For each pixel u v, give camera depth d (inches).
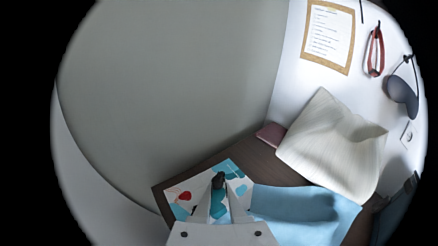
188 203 6.35
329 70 9.60
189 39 5.46
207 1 4.13
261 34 9.17
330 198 6.61
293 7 8.19
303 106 14.17
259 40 9.51
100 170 3.41
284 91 15.62
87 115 2.09
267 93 16.17
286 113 16.65
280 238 4.42
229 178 8.88
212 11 4.95
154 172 8.36
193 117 9.24
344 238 2.62
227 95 10.82
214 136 12.55
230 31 6.99
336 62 8.26
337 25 5.54
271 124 16.62
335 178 6.98
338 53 7.52
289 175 9.63
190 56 6.28
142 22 2.57
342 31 5.53
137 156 6.43
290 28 10.55
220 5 4.88
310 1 5.79
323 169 7.81
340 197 5.74
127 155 5.62
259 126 19.96
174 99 7.16
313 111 9.37
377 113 5.81
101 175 3.47
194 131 10.08
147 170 7.64
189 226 2.43
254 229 2.60
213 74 8.45
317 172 7.77
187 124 9.12
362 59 5.43
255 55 10.41
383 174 4.74
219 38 6.84
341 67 8.08
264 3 6.59
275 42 11.28
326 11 5.31
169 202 5.95
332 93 10.40
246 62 10.15
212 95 9.53
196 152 11.65
